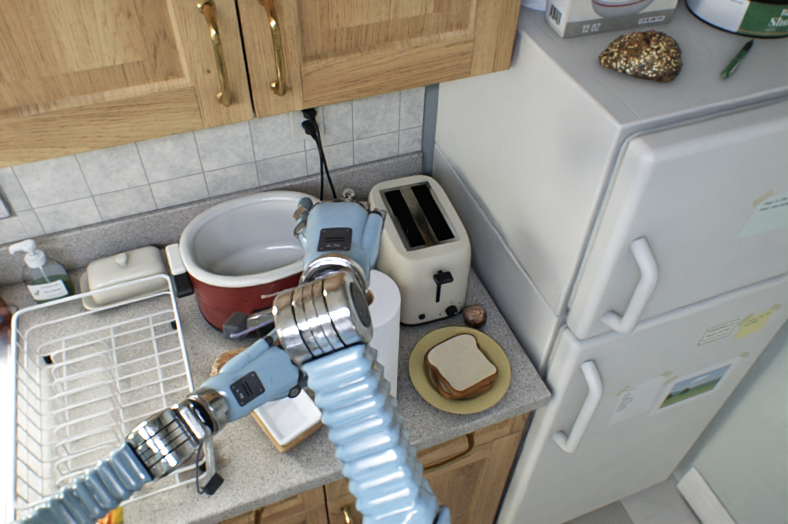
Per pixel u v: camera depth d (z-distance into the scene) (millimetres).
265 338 914
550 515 1727
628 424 1450
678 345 1239
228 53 841
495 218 1255
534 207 1097
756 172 908
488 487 1505
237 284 1116
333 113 1352
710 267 1060
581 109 901
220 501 1039
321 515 1264
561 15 973
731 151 849
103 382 1073
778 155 899
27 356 1138
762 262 1121
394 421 558
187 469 1000
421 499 547
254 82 883
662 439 1624
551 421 1272
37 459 1040
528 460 1408
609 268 947
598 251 949
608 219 906
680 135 826
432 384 1188
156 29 791
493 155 1195
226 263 1314
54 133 829
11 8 714
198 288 1166
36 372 1194
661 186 846
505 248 1246
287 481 1064
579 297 1032
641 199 850
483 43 979
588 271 988
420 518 541
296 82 907
